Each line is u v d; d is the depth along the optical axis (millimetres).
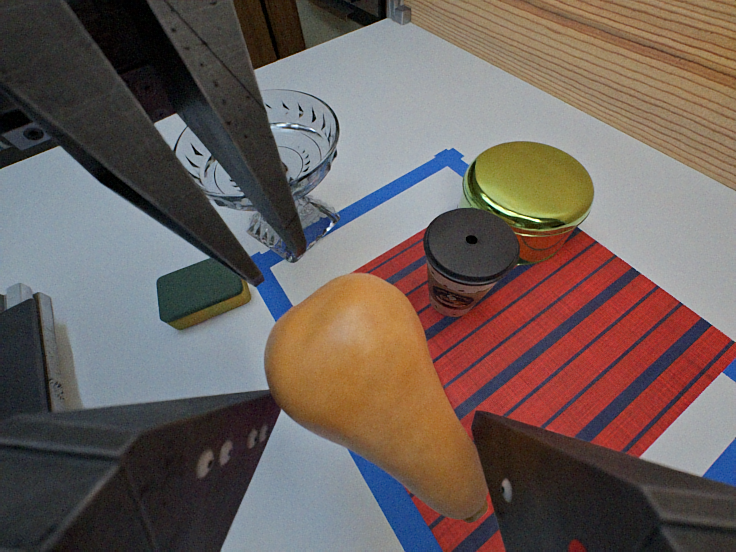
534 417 301
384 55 674
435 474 119
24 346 325
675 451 282
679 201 424
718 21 365
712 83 394
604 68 479
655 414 296
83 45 77
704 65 392
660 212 417
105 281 418
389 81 621
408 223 435
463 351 338
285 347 108
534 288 370
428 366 122
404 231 428
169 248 440
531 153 374
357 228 436
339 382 101
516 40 566
